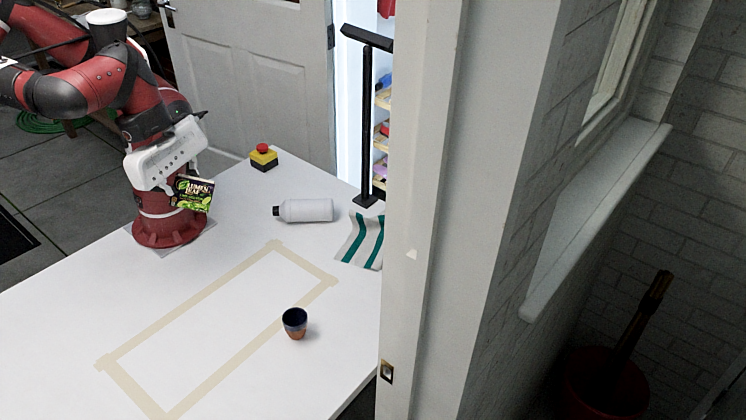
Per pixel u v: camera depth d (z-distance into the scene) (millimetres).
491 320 671
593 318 1850
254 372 1132
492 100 456
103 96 946
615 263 1678
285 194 1632
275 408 1068
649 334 1729
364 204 1582
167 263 1385
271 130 2372
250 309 1269
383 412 917
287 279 1349
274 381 1116
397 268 674
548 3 384
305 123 2245
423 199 559
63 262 1379
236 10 2069
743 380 1492
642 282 1648
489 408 1015
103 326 1219
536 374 1498
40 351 1162
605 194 1015
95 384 1101
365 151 1480
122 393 1086
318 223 1526
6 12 1106
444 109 480
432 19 441
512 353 944
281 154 1809
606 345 1872
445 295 637
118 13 1105
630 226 1579
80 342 1183
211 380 1115
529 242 651
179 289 1314
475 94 464
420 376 772
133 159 1033
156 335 1203
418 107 515
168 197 1360
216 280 1341
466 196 533
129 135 1021
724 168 1328
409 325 701
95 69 935
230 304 1280
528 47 411
